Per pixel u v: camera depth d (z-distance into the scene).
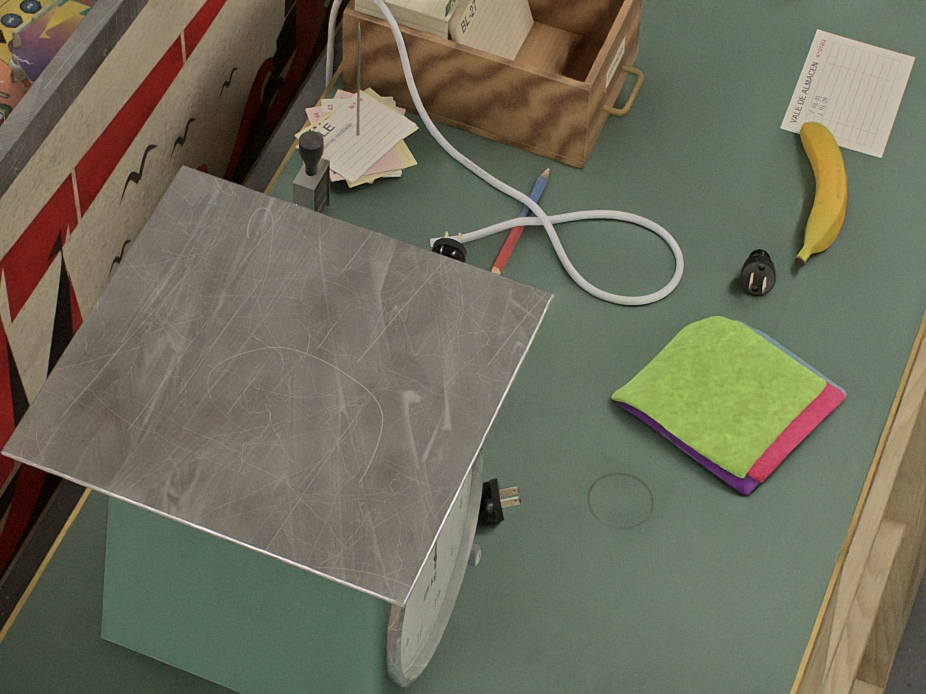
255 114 3.149
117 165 2.794
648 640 2.354
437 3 2.708
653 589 2.390
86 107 2.681
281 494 2.110
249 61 3.085
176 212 2.303
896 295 2.631
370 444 2.146
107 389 2.173
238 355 2.201
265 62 3.136
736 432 2.475
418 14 2.701
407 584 2.059
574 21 2.834
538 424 2.508
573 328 2.587
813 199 2.711
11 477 2.740
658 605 2.379
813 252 2.647
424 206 2.684
